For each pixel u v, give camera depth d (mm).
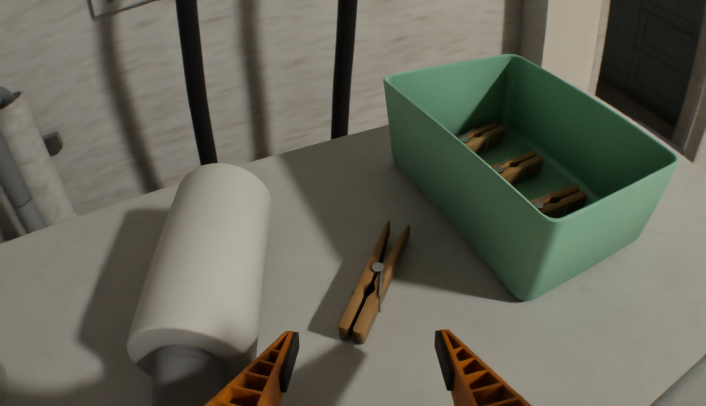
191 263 167
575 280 208
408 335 194
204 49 419
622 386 157
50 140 389
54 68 360
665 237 222
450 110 297
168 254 172
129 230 262
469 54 546
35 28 328
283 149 527
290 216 263
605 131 233
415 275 222
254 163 309
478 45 542
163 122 447
